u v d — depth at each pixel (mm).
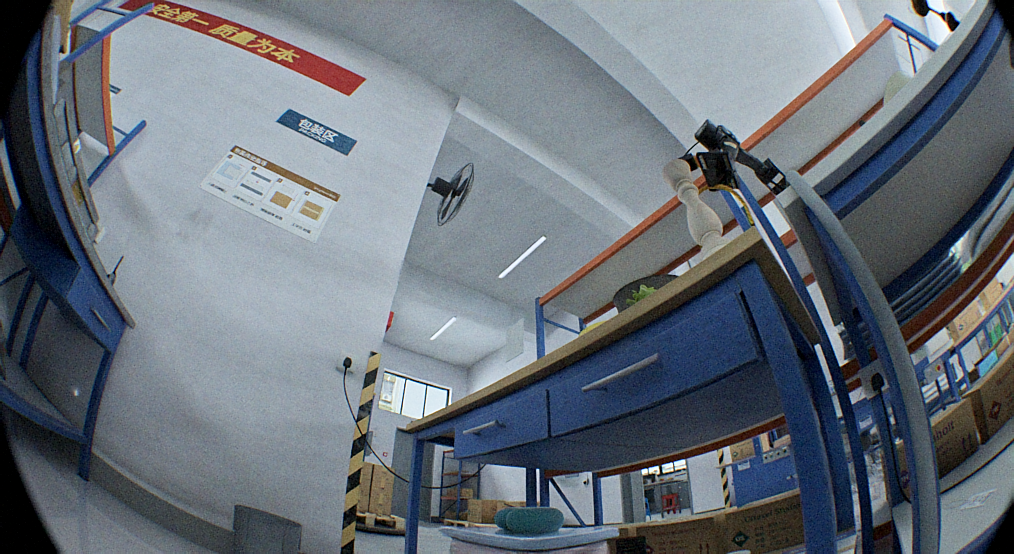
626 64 2681
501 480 5830
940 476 247
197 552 460
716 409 578
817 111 1089
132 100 930
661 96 2904
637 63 2663
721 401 534
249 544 529
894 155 267
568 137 3799
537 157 3595
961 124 177
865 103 966
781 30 2401
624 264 1969
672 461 1417
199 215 1167
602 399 602
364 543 1930
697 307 528
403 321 6981
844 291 513
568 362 732
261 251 1349
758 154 1332
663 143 3795
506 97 3411
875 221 406
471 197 4497
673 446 894
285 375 1173
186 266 1035
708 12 2469
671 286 551
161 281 914
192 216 1135
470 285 5993
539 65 3122
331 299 1496
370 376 1427
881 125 268
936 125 189
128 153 889
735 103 3253
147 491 480
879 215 393
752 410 641
